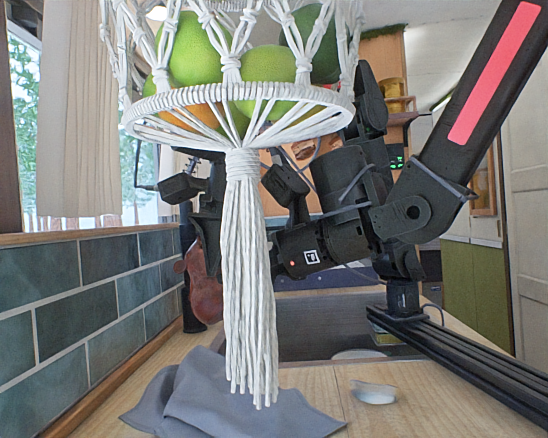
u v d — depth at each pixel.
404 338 0.760
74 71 0.533
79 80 0.553
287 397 0.548
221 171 0.584
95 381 0.618
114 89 0.653
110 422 0.542
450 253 3.431
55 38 0.510
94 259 0.641
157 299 0.903
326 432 0.469
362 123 0.731
